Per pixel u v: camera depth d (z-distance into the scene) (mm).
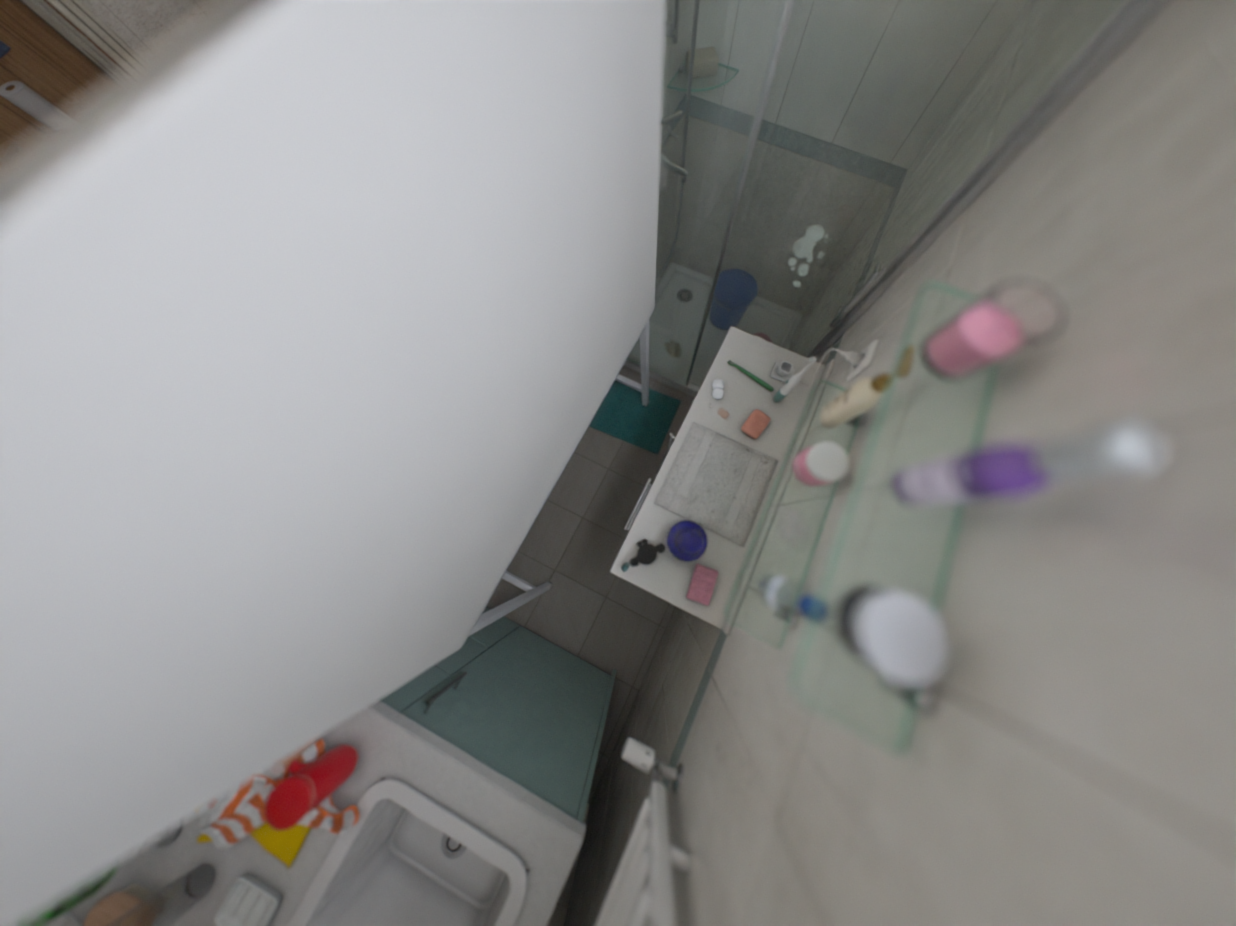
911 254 738
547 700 1080
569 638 1576
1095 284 312
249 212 197
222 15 174
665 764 690
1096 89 433
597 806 1261
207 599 266
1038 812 195
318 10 188
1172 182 287
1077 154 412
